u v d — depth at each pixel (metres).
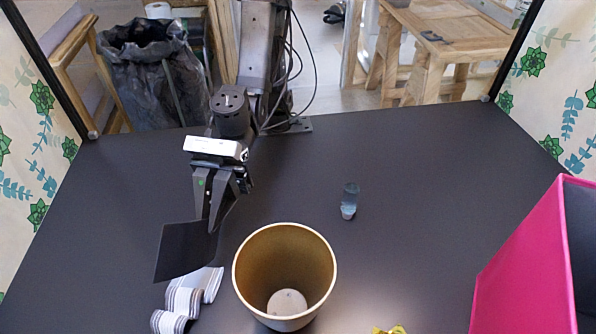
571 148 0.800
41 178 0.721
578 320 0.542
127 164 0.835
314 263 0.534
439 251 0.651
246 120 0.562
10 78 0.662
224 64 2.445
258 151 0.870
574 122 0.785
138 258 0.641
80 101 1.628
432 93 1.825
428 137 0.911
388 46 2.218
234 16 2.250
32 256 0.645
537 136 0.894
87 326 0.549
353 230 0.688
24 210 0.660
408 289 0.595
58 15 1.583
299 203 0.741
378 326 0.548
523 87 0.922
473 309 0.564
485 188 0.772
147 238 0.675
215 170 0.543
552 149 0.852
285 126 0.907
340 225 0.697
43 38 1.431
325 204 0.739
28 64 0.720
